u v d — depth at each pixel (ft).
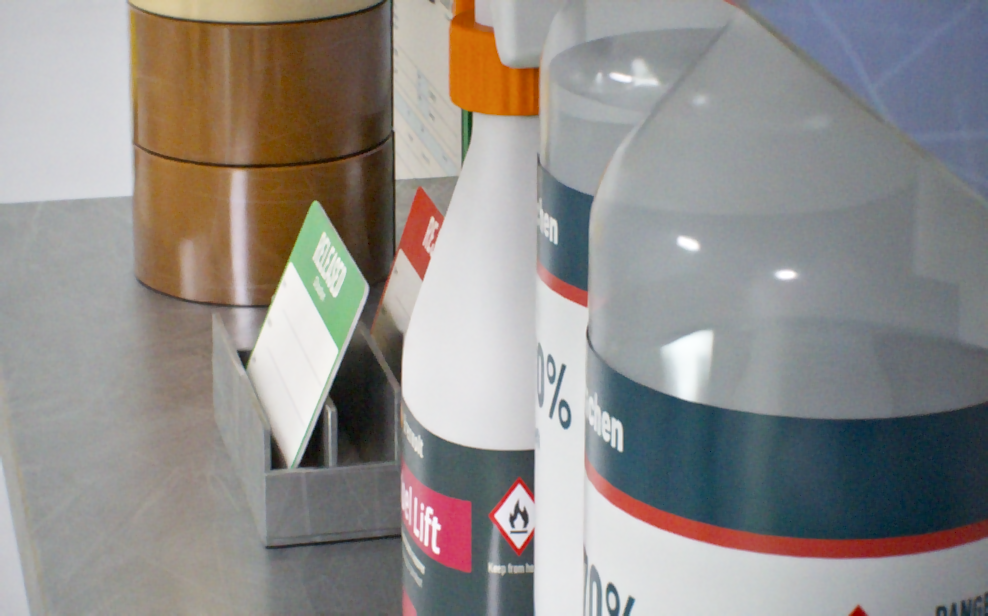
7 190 6.747
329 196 3.979
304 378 3.291
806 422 1.685
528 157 2.564
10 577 6.947
